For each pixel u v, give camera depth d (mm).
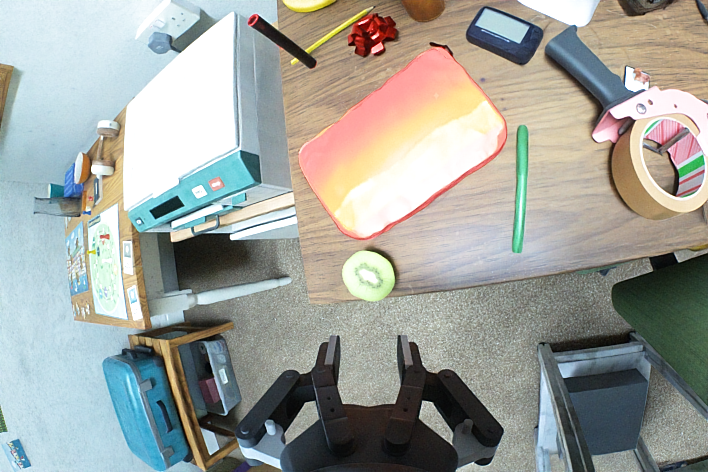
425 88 306
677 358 181
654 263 464
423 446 123
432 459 115
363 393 1205
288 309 1348
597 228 267
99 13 394
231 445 1279
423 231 347
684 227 221
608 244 262
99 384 1123
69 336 1042
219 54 442
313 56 404
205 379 1534
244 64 455
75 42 430
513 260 306
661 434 689
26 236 908
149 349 1145
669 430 675
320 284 404
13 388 698
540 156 291
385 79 360
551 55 254
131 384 955
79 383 1023
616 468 758
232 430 1580
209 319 1594
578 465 341
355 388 1220
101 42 474
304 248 414
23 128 595
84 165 790
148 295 728
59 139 761
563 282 894
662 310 234
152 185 526
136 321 682
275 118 521
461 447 126
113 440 1082
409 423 128
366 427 136
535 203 295
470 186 324
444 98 297
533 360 933
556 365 724
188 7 475
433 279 343
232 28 432
